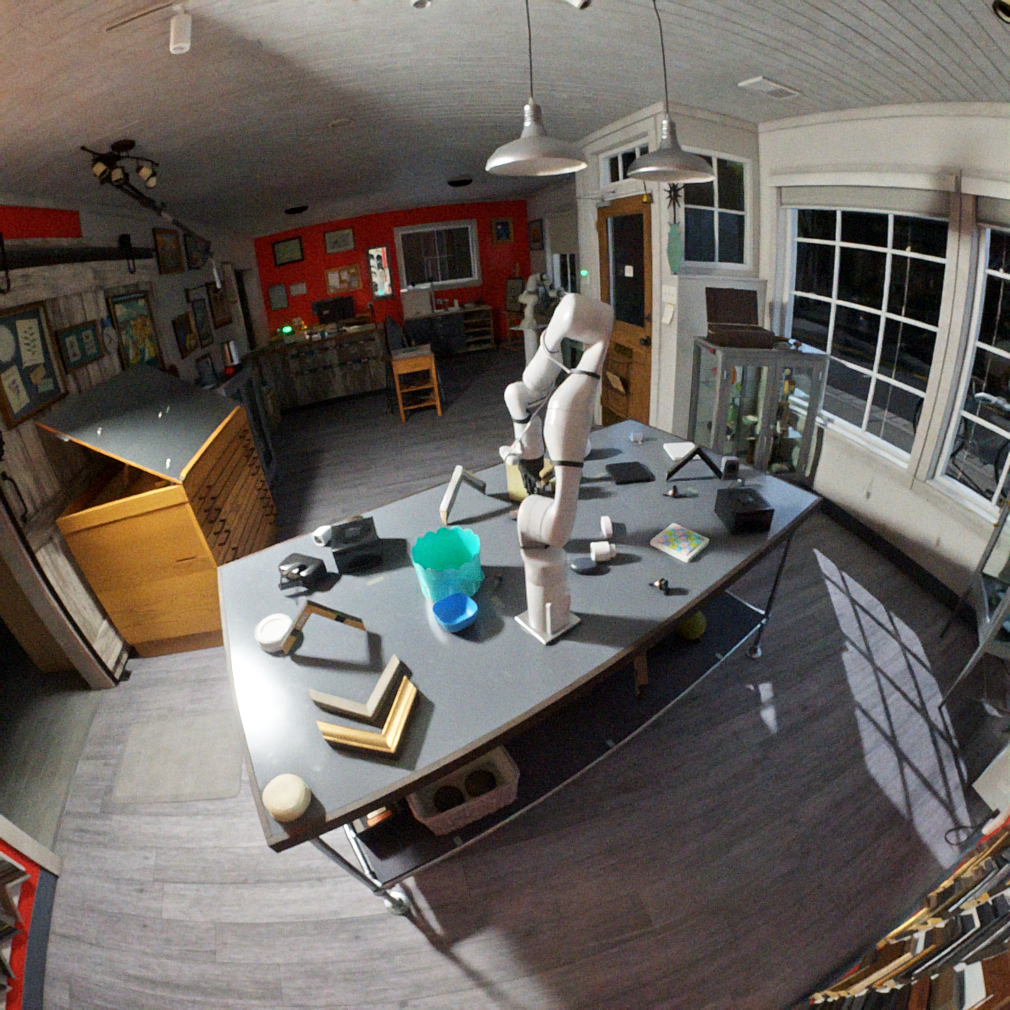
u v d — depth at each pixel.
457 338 7.454
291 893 1.113
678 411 3.204
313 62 1.291
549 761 1.360
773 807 1.289
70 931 0.687
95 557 1.705
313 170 3.212
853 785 1.266
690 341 2.957
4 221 1.080
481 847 1.315
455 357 7.653
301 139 2.304
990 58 0.526
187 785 1.423
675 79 1.764
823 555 2.485
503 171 1.264
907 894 0.821
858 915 0.837
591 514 1.515
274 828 0.649
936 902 0.600
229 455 2.378
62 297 1.679
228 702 1.853
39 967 0.466
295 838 0.645
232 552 2.186
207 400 2.471
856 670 1.730
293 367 5.488
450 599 1.157
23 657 1.926
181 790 1.396
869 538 2.493
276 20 0.876
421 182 4.811
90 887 0.893
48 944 0.586
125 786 1.347
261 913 1.024
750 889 1.047
